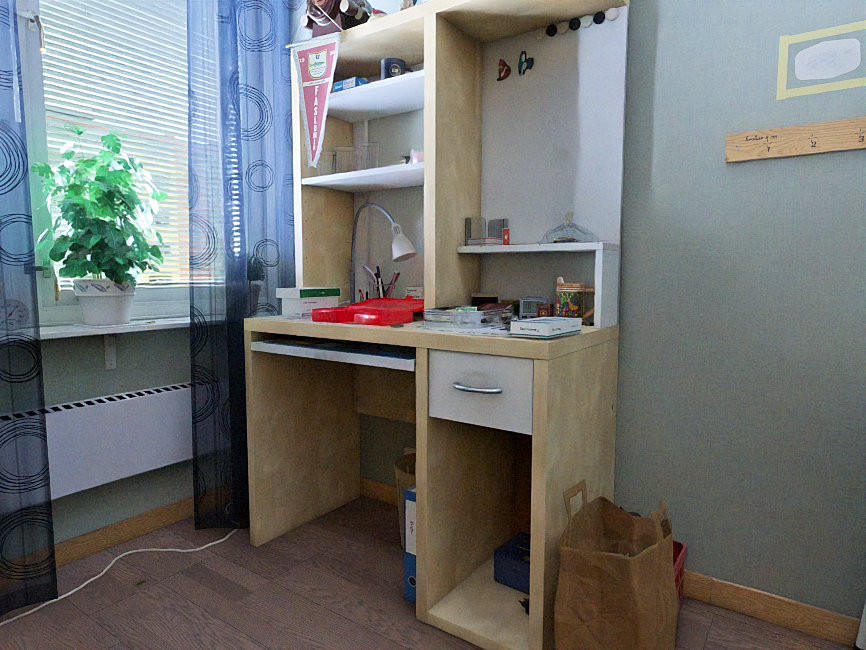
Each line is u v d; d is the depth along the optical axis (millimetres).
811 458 1360
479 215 1778
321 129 1769
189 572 1666
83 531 1753
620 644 1061
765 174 1372
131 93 1885
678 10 1457
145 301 1913
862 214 1269
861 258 1276
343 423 2119
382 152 2023
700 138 1450
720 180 1430
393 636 1374
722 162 1424
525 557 1511
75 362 1708
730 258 1430
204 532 1922
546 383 1178
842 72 1270
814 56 1298
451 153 1627
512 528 1806
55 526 1686
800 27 1310
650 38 1502
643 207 1544
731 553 1479
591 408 1418
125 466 1751
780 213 1360
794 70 1323
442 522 1455
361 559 1742
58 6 1699
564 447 1276
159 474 1948
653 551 1057
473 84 1706
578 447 1353
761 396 1412
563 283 1552
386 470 2171
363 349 1569
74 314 1707
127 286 1653
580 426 1357
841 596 1345
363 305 1816
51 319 1657
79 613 1465
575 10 1513
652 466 1582
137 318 1854
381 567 1695
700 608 1490
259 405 1792
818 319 1331
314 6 1740
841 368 1312
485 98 1745
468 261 1737
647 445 1585
